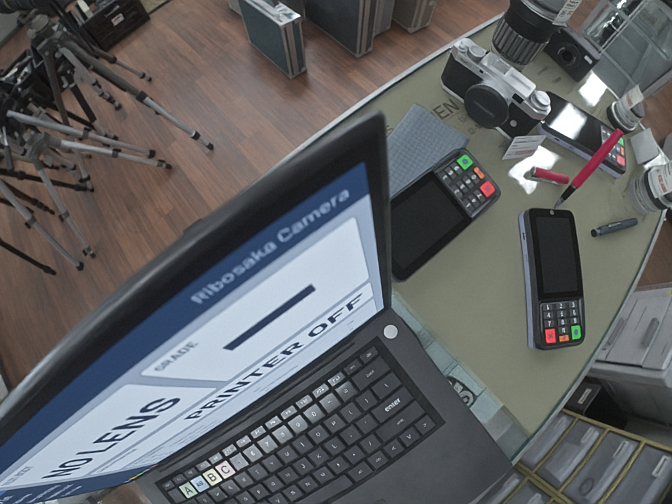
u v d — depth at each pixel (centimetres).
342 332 23.0
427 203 30.2
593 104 38.0
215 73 144.1
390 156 33.7
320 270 12.2
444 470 25.1
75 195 127.2
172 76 143.8
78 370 6.8
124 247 122.3
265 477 24.5
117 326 6.8
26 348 107.9
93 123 110.8
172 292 7.5
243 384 17.7
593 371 96.8
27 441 6.9
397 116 35.3
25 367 105.5
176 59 146.8
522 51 31.7
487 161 34.5
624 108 33.6
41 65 116.1
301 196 8.1
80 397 7.6
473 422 26.3
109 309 6.4
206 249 7.3
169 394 12.0
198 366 11.7
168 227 125.1
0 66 153.7
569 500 57.1
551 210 31.0
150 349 8.6
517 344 29.9
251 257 8.6
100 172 130.2
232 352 12.9
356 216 10.8
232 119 137.5
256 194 7.2
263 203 7.4
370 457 25.2
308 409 26.1
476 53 28.8
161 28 153.7
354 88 143.1
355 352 27.6
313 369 26.7
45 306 113.8
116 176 129.9
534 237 30.2
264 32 125.0
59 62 126.0
